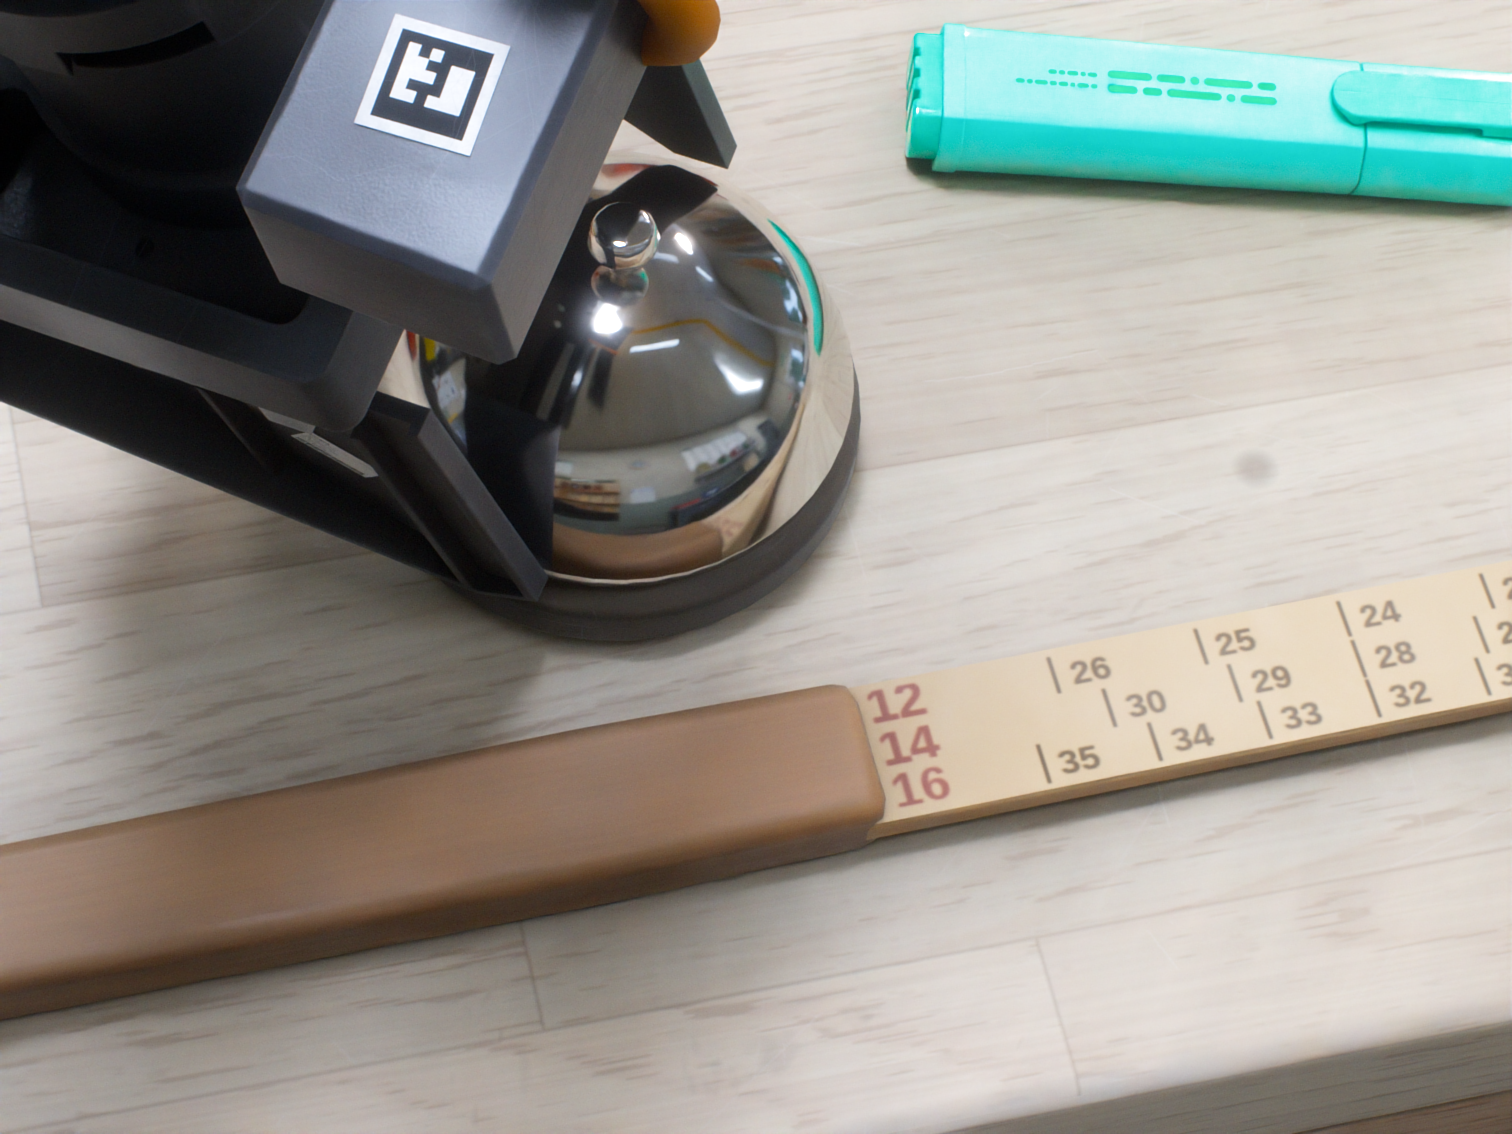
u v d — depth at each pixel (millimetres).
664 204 623
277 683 629
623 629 630
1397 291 684
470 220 406
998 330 674
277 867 595
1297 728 626
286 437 589
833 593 645
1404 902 624
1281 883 624
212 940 589
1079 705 625
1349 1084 625
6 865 592
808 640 640
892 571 648
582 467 609
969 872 621
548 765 607
